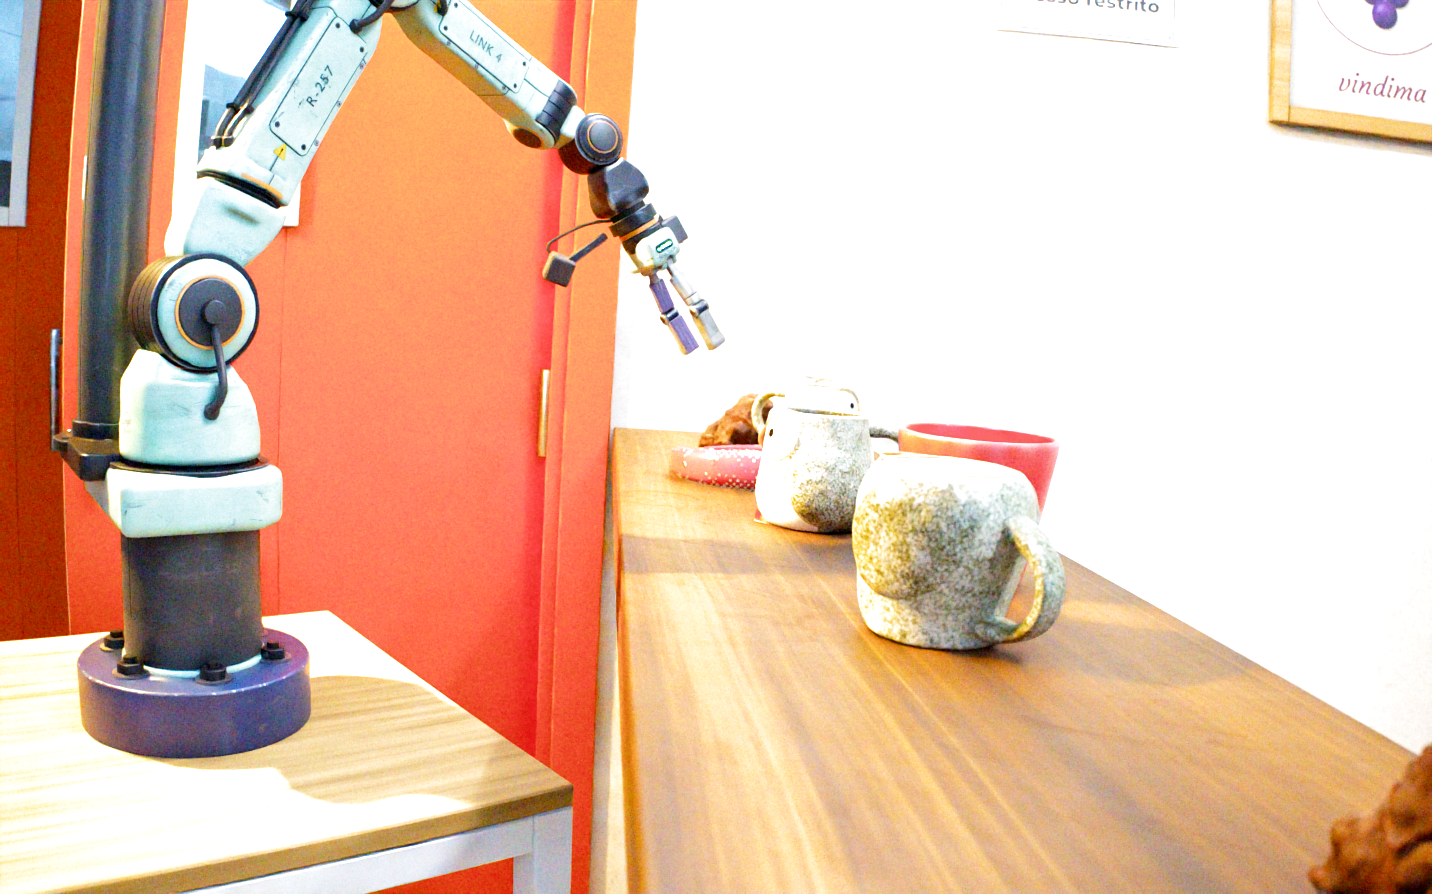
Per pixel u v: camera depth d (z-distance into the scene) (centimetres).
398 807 63.1
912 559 53.2
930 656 53.5
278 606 140.1
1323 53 134.4
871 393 151.4
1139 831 34.2
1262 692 49.1
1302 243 139.0
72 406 124.4
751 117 145.7
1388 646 143.2
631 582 64.7
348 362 139.9
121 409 67.8
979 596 53.7
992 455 65.5
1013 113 143.6
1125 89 140.6
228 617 69.9
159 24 72.2
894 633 55.3
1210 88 138.6
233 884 54.9
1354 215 137.3
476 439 149.5
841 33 145.1
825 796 36.5
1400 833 25.4
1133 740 42.6
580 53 142.4
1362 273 138.0
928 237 147.6
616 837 158.1
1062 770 39.4
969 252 146.9
